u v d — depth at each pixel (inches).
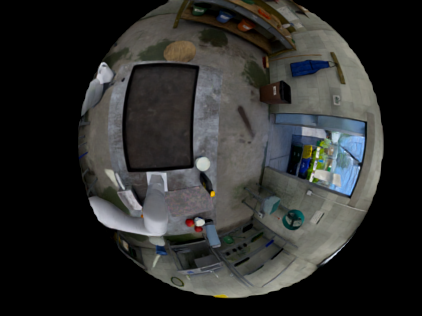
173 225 20.59
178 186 20.99
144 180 16.20
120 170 12.38
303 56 44.67
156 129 16.80
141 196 15.60
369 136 13.91
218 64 52.34
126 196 12.70
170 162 19.34
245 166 77.04
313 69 40.99
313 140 190.82
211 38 44.23
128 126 12.98
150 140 16.37
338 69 24.02
